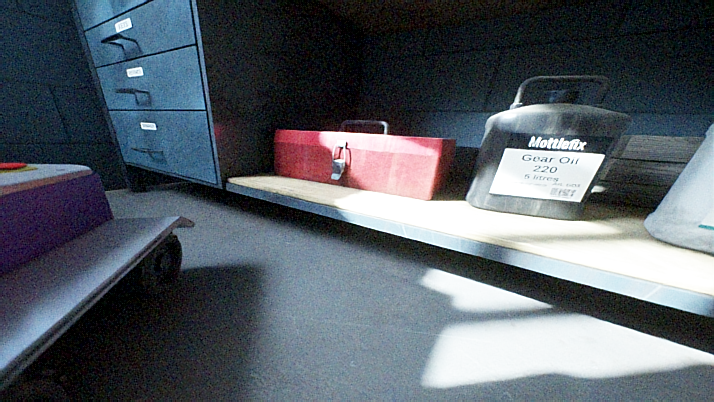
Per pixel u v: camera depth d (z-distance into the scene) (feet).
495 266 1.806
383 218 1.358
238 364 0.949
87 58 2.529
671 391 0.938
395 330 1.158
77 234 1.015
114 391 0.830
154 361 0.942
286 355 0.998
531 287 1.567
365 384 0.900
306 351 1.021
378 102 3.275
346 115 3.181
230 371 0.920
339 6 2.344
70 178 1.004
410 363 0.993
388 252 1.930
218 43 1.670
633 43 2.012
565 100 1.264
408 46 2.876
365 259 1.801
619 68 2.094
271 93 2.139
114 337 1.036
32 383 0.597
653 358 1.082
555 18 2.194
